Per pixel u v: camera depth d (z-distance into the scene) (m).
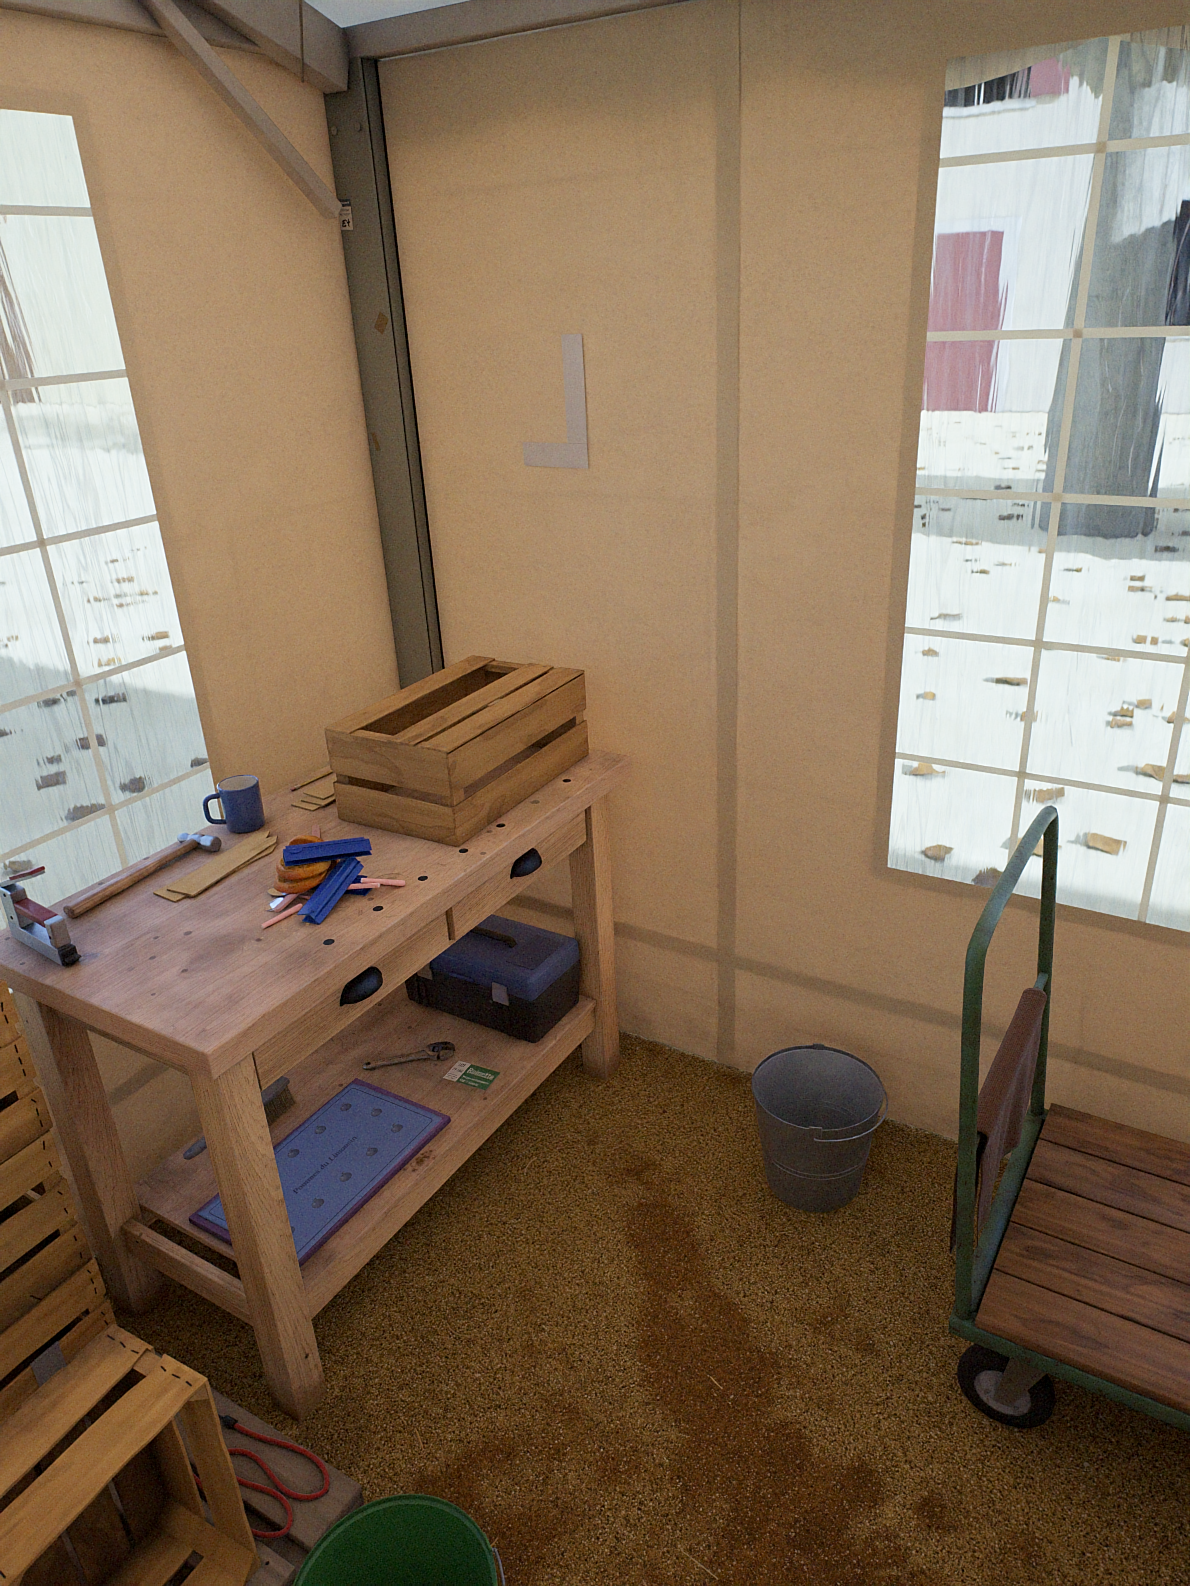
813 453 2.096
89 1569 1.569
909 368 1.949
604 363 2.246
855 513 2.098
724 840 2.551
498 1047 2.530
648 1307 2.161
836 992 2.550
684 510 2.279
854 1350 2.054
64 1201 1.736
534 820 2.194
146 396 2.076
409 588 2.680
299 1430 1.959
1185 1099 2.209
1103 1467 1.833
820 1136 2.222
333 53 2.181
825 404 2.049
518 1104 2.469
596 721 2.614
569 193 2.146
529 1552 1.752
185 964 1.771
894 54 1.779
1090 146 1.692
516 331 2.326
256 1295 1.860
